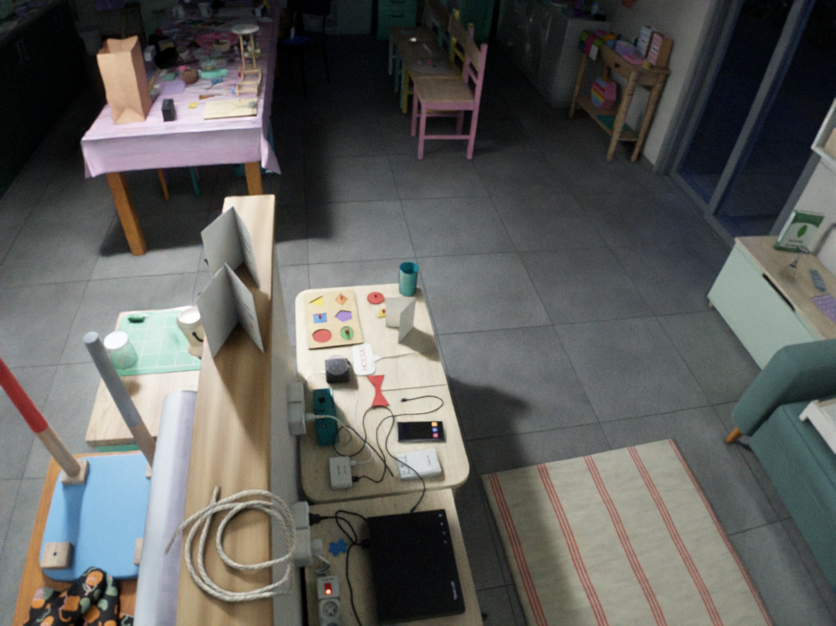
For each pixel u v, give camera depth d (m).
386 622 1.208
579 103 4.393
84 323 2.529
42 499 1.078
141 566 0.793
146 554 0.801
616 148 4.240
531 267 3.046
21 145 3.422
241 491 0.801
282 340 1.498
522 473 2.094
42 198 3.299
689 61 3.375
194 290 2.747
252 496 0.797
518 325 2.704
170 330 1.491
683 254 3.243
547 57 4.673
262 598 0.689
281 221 3.223
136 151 2.453
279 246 3.048
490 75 5.229
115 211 3.221
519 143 4.162
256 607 0.680
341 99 4.577
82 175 3.517
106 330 2.507
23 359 2.337
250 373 0.967
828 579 1.651
